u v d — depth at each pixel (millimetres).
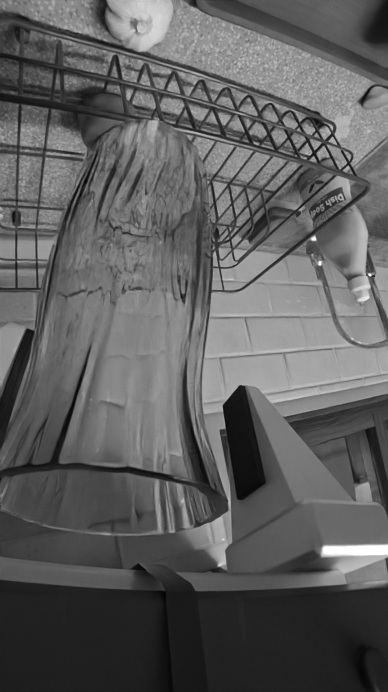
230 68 341
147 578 55
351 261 479
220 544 535
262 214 608
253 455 86
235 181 532
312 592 54
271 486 79
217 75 347
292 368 707
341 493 79
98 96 321
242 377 649
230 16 270
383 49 332
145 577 55
